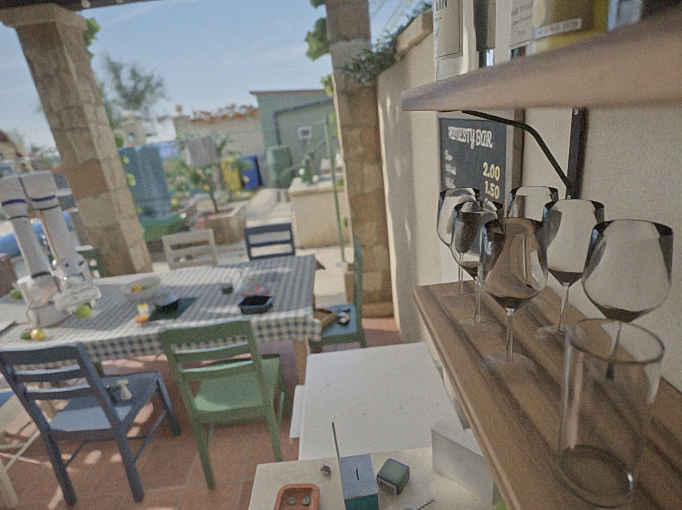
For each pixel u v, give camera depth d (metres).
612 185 0.521
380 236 3.272
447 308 0.684
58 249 2.321
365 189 3.136
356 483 0.827
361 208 3.188
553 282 0.701
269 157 8.437
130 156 4.007
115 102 14.606
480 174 0.954
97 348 2.125
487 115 0.560
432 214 1.571
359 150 3.031
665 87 0.144
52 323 2.363
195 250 3.321
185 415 2.593
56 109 2.896
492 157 0.869
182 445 2.348
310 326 2.095
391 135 2.405
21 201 2.120
